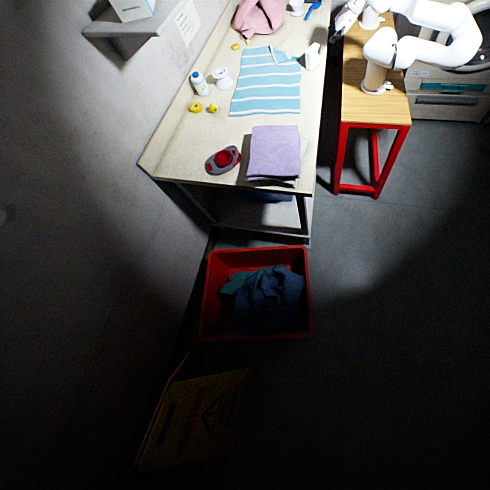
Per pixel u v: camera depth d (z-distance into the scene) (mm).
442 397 1218
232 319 1485
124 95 936
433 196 1800
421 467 1101
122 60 917
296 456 1153
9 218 614
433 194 1809
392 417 1195
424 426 1169
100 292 884
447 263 1547
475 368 1265
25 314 661
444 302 1435
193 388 975
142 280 1088
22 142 633
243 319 1278
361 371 1300
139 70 1001
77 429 826
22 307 654
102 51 836
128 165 974
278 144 998
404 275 1532
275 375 1323
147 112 1058
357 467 1118
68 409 792
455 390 1227
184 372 1266
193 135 1197
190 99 1338
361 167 1995
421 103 2022
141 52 1005
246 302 1254
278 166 938
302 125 1166
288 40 1588
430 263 1556
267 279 1334
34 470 704
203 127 1221
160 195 1173
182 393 929
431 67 1759
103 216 878
